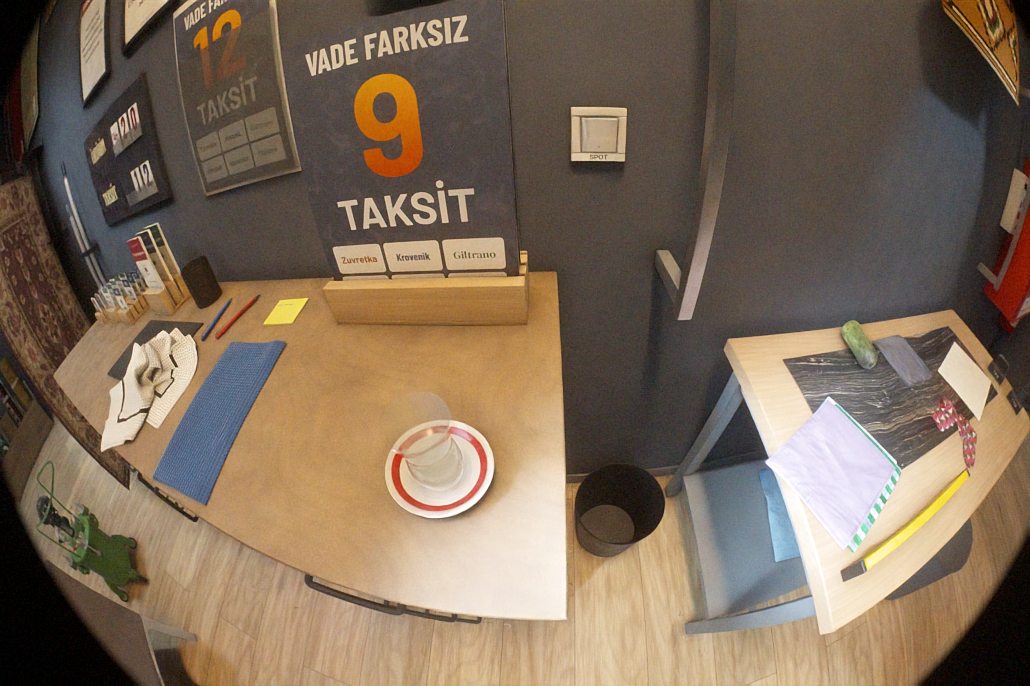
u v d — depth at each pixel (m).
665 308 0.658
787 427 0.460
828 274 0.592
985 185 0.348
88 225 0.545
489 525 0.264
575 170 0.513
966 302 0.609
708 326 0.683
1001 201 0.341
